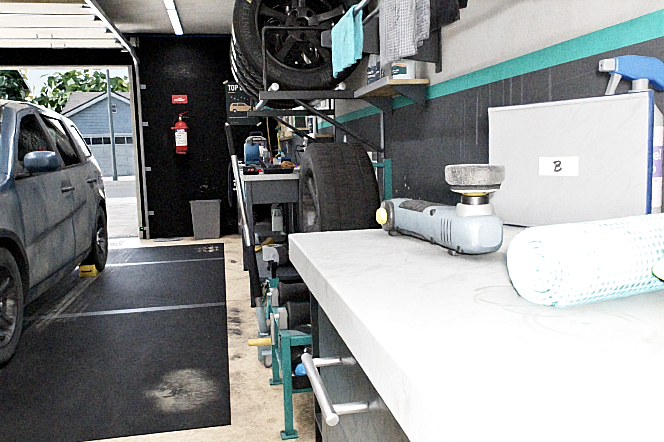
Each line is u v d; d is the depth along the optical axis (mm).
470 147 1771
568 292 398
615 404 257
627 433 231
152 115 7242
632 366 300
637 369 296
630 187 691
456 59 1842
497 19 1563
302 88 2688
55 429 2223
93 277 5059
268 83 2711
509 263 449
